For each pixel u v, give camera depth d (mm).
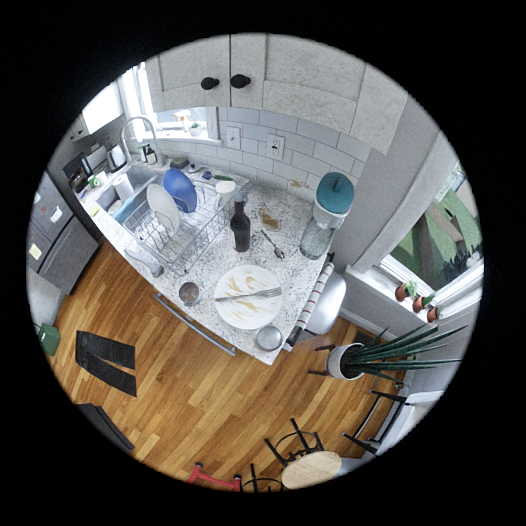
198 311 536
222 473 654
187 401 1053
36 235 627
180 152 890
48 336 836
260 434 928
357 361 671
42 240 718
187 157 904
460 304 491
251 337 504
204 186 807
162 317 1390
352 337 1334
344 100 159
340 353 847
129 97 573
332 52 91
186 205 669
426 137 229
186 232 674
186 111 671
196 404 1048
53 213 794
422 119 194
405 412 477
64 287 1176
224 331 510
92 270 1557
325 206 415
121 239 660
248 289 568
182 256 598
